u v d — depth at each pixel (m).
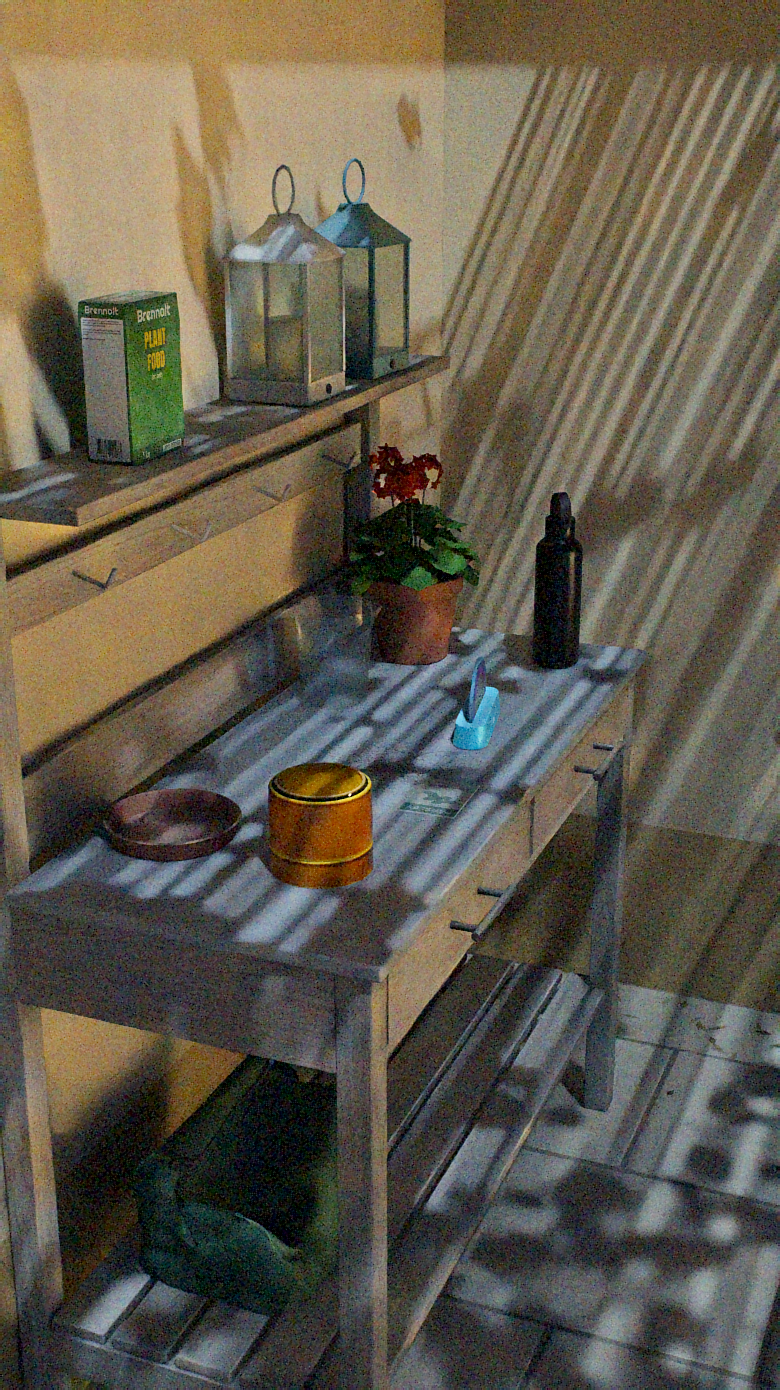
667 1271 2.617
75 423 2.040
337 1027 1.831
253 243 2.266
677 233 2.941
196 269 2.267
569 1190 2.808
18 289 1.896
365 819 1.949
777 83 2.803
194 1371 2.087
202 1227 2.135
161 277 2.184
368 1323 1.949
